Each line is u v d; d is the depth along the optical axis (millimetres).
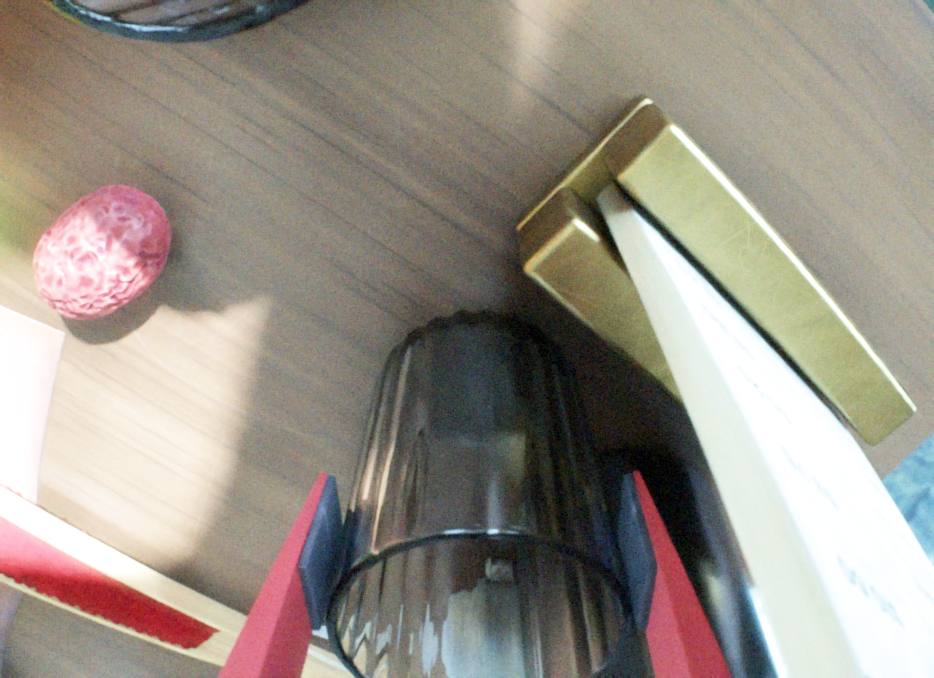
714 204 167
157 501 263
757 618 196
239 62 184
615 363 231
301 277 216
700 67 184
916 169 196
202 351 229
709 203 166
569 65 185
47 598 271
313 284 217
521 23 179
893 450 250
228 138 195
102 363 232
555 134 194
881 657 67
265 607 124
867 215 204
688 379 112
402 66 185
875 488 163
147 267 188
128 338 227
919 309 220
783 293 178
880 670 64
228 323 224
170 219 207
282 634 123
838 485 120
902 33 176
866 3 172
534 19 179
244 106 190
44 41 178
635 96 189
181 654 314
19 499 255
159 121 192
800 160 196
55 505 267
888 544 121
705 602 187
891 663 69
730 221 169
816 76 184
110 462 254
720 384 105
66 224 182
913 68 180
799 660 66
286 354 230
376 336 226
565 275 176
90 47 180
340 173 200
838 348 186
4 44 177
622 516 164
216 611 278
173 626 277
